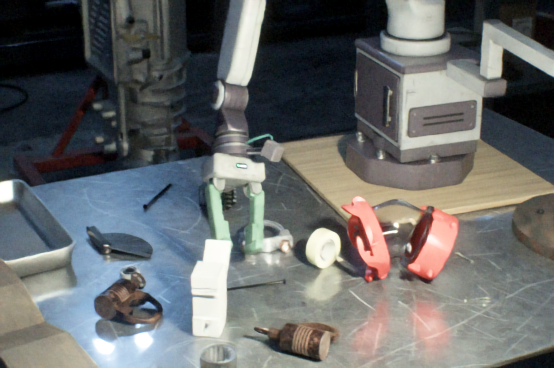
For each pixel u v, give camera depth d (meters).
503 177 1.906
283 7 6.301
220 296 1.410
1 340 1.264
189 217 1.781
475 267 1.605
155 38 3.438
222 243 1.462
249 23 1.570
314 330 1.361
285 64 5.850
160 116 3.608
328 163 1.975
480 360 1.362
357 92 1.959
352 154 1.922
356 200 1.545
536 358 3.033
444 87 1.813
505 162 1.975
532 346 1.393
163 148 3.628
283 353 1.380
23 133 4.826
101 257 1.643
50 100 5.275
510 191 1.846
